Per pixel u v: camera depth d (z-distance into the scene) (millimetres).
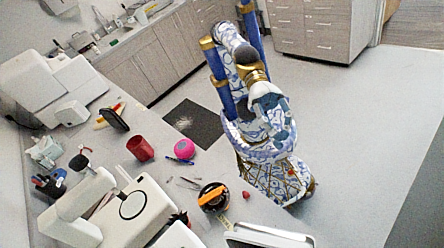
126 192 809
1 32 2287
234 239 508
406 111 1764
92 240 673
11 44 2364
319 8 2003
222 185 717
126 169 1020
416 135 1609
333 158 1698
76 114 1390
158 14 2714
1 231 720
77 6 2558
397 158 1544
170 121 2683
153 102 3048
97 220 766
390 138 1657
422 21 2431
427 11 2519
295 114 2123
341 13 1933
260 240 485
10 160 1101
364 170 1562
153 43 2684
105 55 2374
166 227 758
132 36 2478
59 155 1281
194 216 752
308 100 2190
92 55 2446
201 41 1009
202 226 719
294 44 2523
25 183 1029
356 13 1926
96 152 1187
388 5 2365
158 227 732
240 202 733
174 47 2874
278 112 1189
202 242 685
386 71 2114
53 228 586
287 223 642
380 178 1493
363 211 1395
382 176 1497
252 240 490
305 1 2093
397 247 905
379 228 1310
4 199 848
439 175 547
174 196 834
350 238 1323
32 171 1143
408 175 1450
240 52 615
